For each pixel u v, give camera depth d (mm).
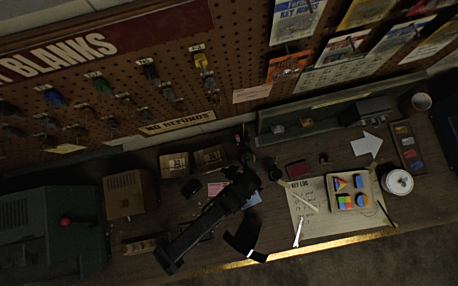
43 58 373
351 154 1052
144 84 526
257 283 1843
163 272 1040
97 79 467
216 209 690
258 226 895
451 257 1754
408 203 998
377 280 1773
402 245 1797
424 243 1786
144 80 510
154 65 464
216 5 353
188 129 1014
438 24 557
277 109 809
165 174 1031
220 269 1020
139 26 353
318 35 489
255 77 616
